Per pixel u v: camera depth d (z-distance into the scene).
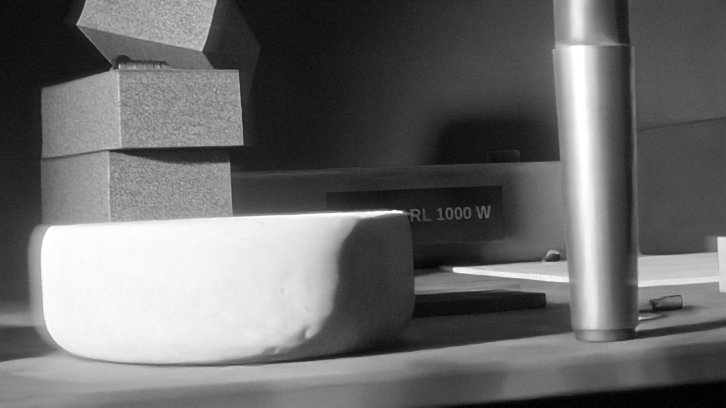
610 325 0.445
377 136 1.135
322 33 1.122
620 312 0.446
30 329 0.591
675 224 0.985
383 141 1.136
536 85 1.176
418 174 0.971
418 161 1.145
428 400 0.401
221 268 0.416
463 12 1.157
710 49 1.225
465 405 0.405
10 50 1.052
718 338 0.440
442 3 1.152
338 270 0.428
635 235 0.450
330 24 1.124
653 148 0.991
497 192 0.990
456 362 0.410
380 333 0.445
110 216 0.729
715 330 0.465
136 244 0.424
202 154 0.753
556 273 0.786
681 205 0.981
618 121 0.445
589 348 0.430
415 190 0.969
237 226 0.419
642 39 1.205
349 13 1.129
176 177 0.746
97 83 0.734
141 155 0.737
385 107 1.137
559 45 0.451
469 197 0.982
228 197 0.761
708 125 0.961
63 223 0.784
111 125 0.720
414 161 1.144
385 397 0.398
